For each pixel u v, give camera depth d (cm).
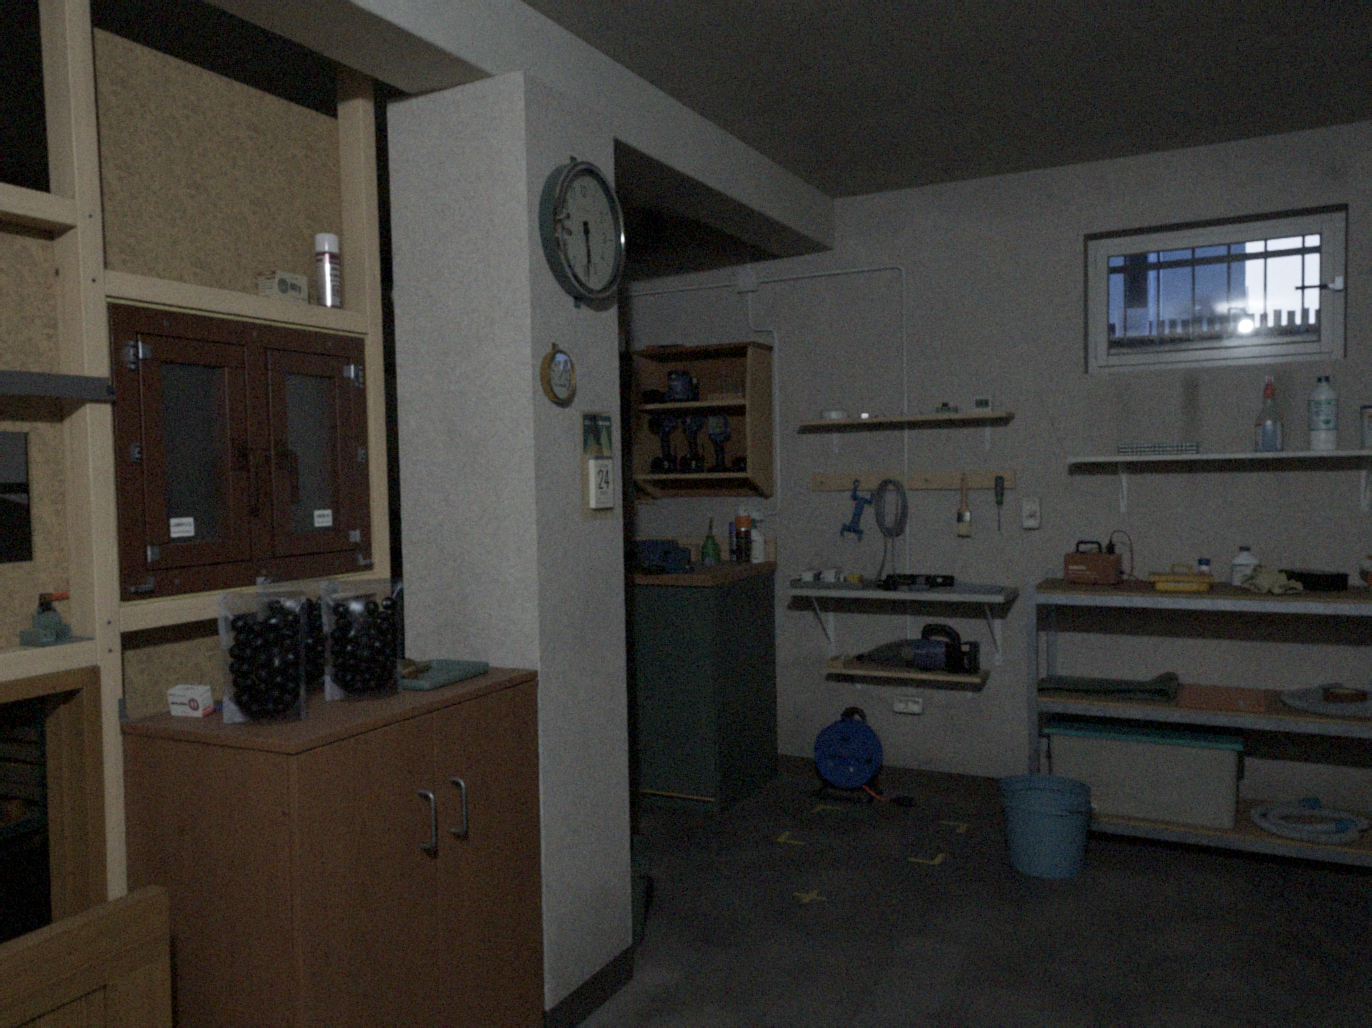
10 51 278.5
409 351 257.2
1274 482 376.3
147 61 211.5
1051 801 340.5
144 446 202.5
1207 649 387.8
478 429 249.2
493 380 246.7
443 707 212.0
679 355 467.6
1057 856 342.4
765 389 451.0
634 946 297.9
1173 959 287.7
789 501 456.1
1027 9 263.8
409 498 259.2
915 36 278.0
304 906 180.0
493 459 247.7
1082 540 404.8
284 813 179.6
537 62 256.6
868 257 436.4
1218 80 317.3
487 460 248.5
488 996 223.5
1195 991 270.5
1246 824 355.5
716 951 296.2
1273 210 373.1
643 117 301.6
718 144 344.5
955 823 397.4
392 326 547.8
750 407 437.2
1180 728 368.3
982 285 417.0
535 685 238.0
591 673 263.8
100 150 202.8
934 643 418.2
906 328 429.5
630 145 296.0
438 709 210.3
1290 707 350.1
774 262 454.5
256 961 183.8
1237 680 384.0
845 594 416.0
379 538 256.3
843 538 446.2
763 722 448.5
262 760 181.3
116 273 197.5
